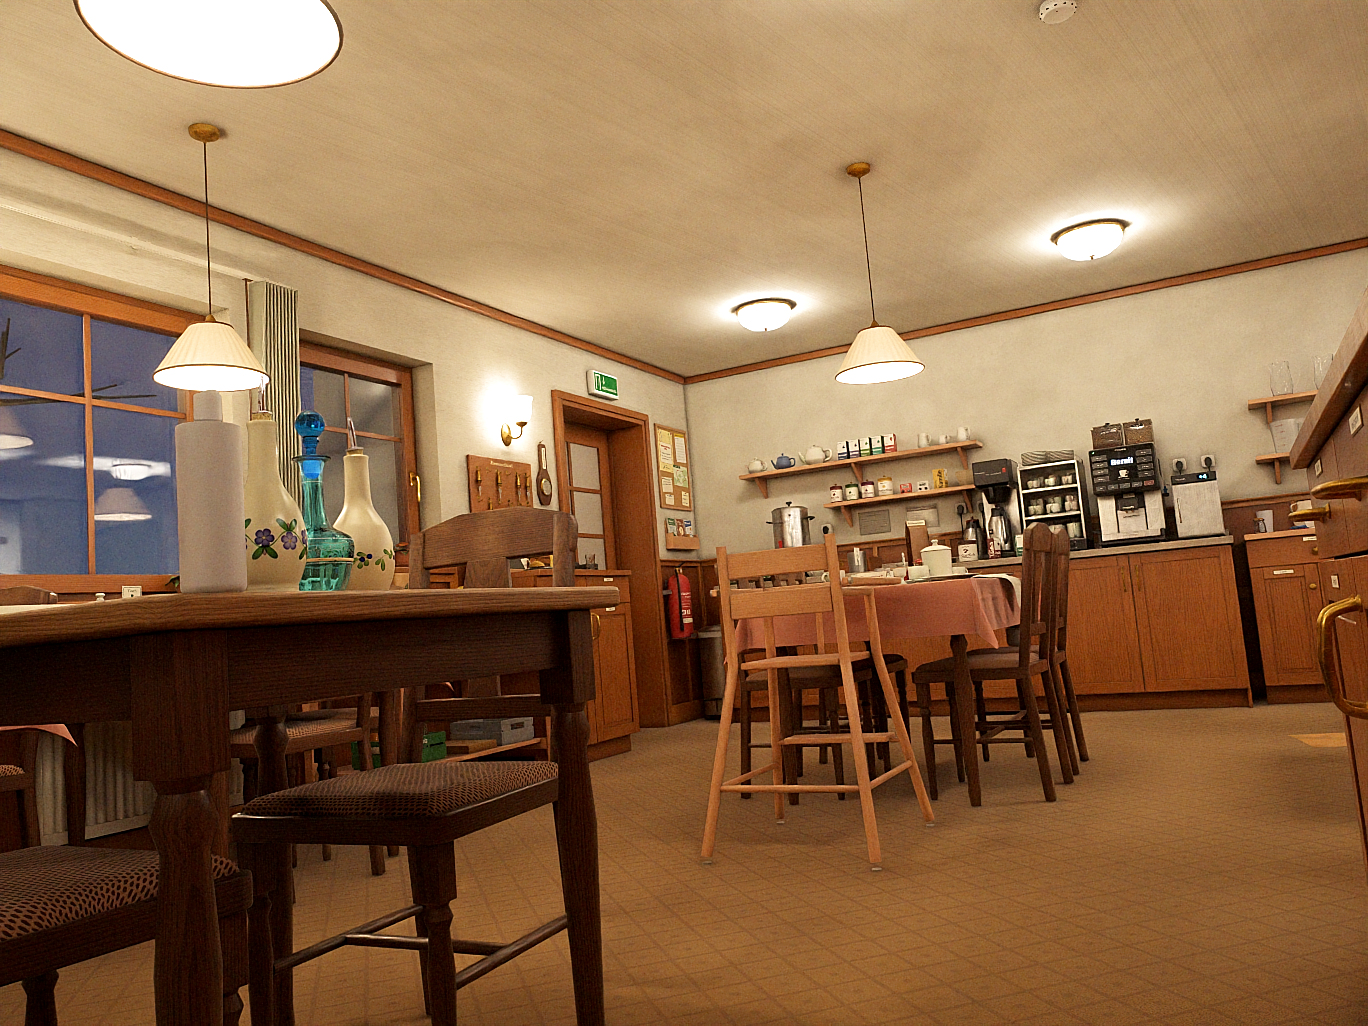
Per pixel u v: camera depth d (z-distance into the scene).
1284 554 5.399
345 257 4.756
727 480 7.547
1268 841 2.662
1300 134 4.321
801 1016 1.765
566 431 6.743
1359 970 1.764
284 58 1.683
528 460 5.888
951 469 6.788
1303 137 4.354
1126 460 5.744
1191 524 5.609
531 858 3.185
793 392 7.343
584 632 1.565
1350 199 5.136
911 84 3.636
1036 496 6.411
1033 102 3.844
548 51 3.242
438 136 3.728
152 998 2.146
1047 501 6.385
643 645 6.965
